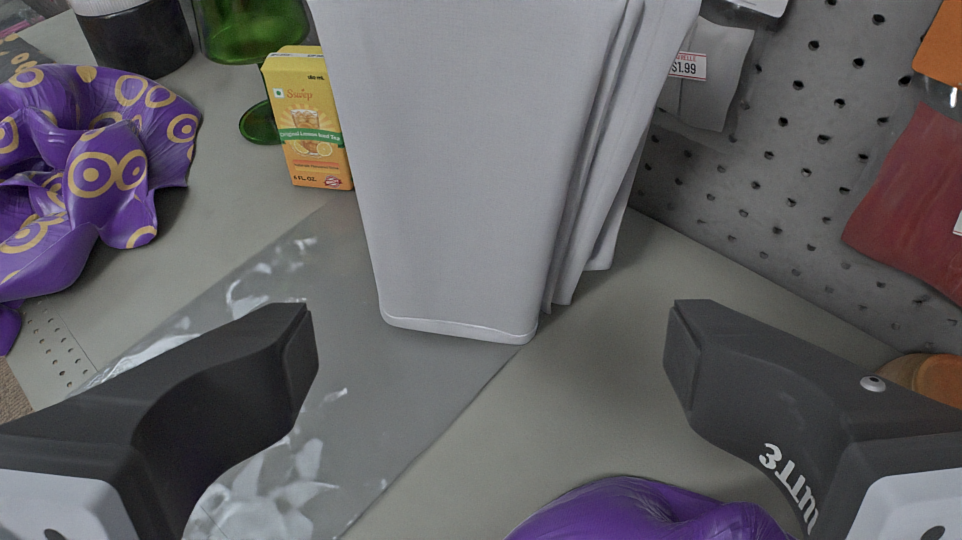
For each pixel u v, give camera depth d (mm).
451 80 203
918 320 326
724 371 101
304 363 120
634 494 269
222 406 99
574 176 244
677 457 301
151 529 60
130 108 503
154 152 478
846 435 76
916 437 57
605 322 363
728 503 256
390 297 324
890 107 270
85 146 384
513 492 290
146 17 529
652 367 340
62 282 360
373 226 273
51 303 371
